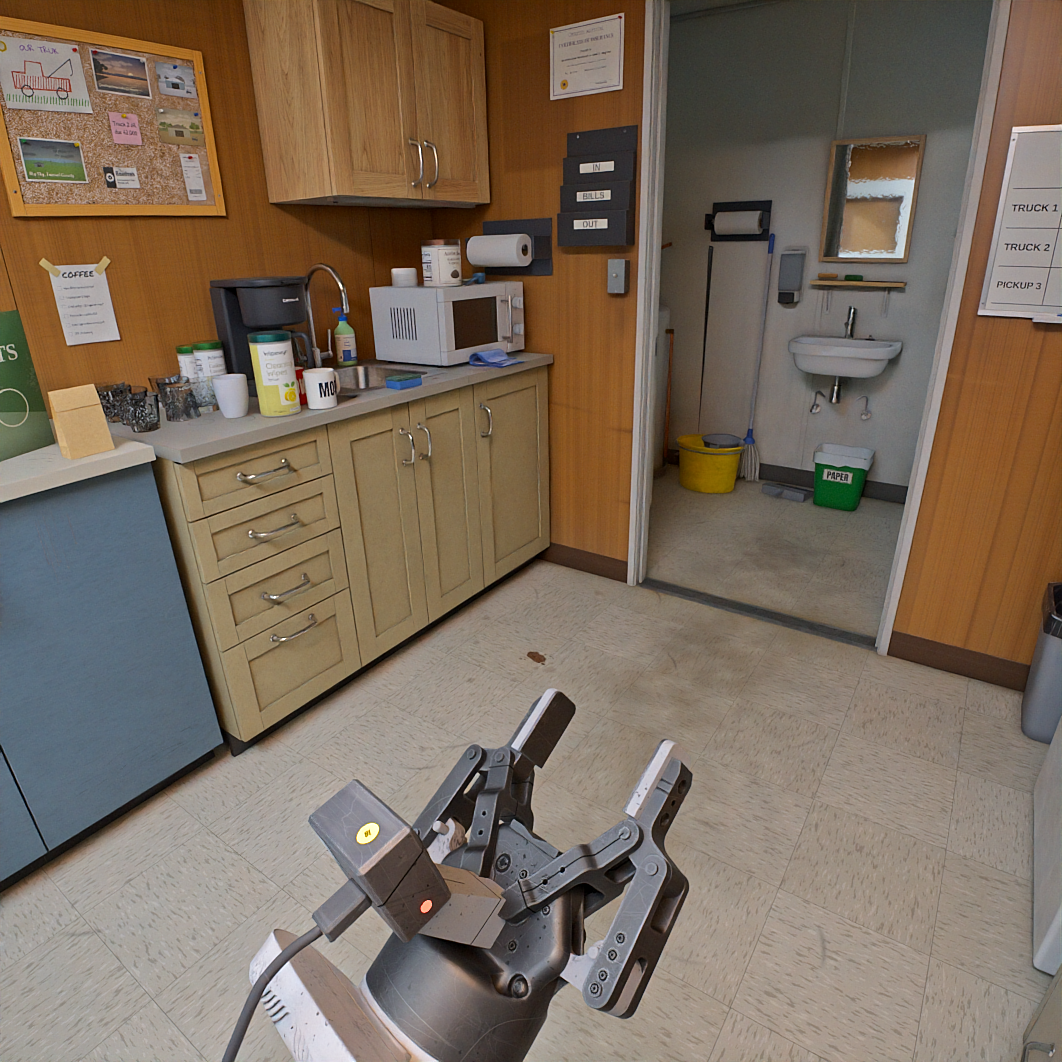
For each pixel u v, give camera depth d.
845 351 3.053
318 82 1.807
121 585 1.442
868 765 1.742
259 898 1.411
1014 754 1.753
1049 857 1.270
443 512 2.252
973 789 1.646
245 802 1.670
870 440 3.488
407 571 2.154
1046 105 1.522
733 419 3.882
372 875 0.215
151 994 1.212
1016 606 1.935
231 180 1.968
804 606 2.529
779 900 1.383
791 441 3.731
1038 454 1.779
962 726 1.868
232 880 1.454
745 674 2.138
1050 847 1.283
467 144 2.315
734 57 3.234
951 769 1.714
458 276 2.247
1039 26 1.477
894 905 1.358
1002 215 1.636
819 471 3.413
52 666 1.351
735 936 1.311
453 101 2.217
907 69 2.856
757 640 2.320
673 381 4.016
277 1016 0.230
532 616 2.509
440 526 2.254
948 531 1.978
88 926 1.341
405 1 1.954
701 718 1.943
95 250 1.705
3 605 1.253
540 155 2.323
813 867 1.456
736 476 3.899
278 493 1.681
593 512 2.715
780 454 3.792
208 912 1.378
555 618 2.492
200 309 1.978
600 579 2.776
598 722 1.939
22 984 1.220
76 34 1.538
